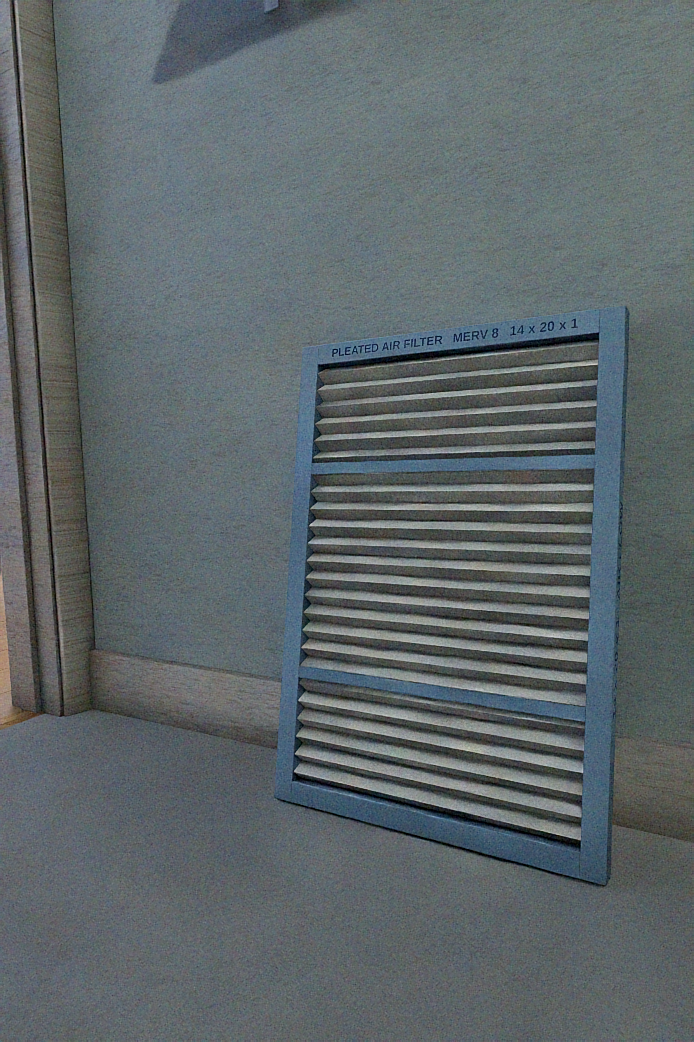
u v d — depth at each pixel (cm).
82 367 104.9
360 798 72.2
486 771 66.5
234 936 55.6
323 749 76.5
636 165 65.0
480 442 70.3
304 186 82.9
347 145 79.6
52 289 102.0
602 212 66.8
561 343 67.2
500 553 67.5
